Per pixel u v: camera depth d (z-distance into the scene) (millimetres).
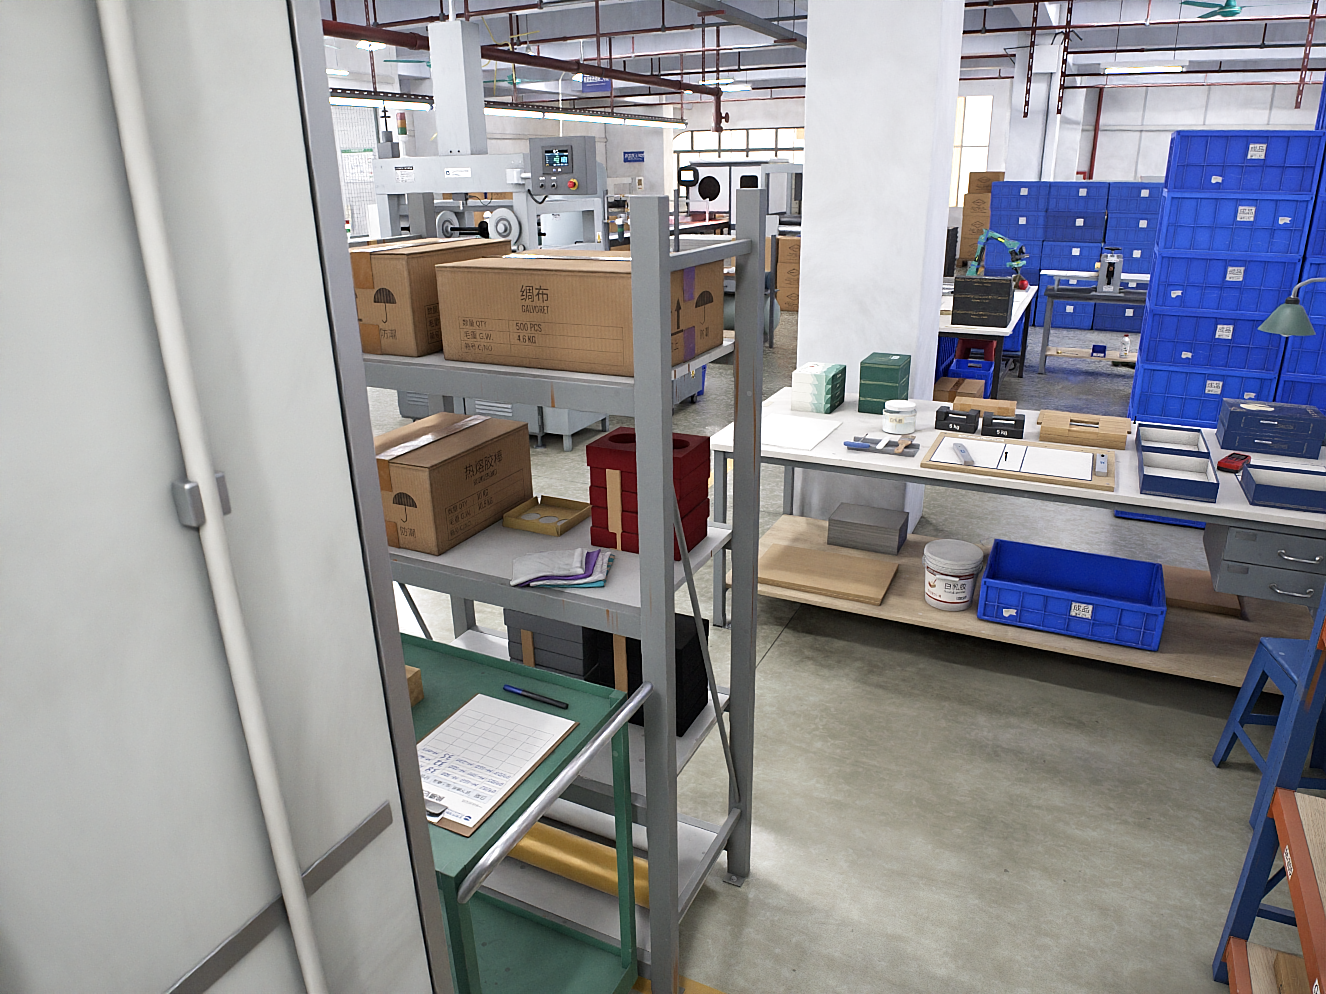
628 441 1888
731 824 2145
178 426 658
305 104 731
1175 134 3904
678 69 14454
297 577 802
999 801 2525
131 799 677
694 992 1950
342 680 873
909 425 3296
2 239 539
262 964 823
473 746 1483
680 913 1896
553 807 2264
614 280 1461
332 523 833
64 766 624
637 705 1477
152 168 598
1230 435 3060
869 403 3584
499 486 2003
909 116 3520
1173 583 3348
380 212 5765
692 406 6806
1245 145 3784
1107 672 3156
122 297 617
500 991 1768
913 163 3571
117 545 640
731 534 1950
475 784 1390
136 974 698
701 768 2701
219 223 678
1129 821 2428
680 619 1994
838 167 3708
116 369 621
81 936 650
